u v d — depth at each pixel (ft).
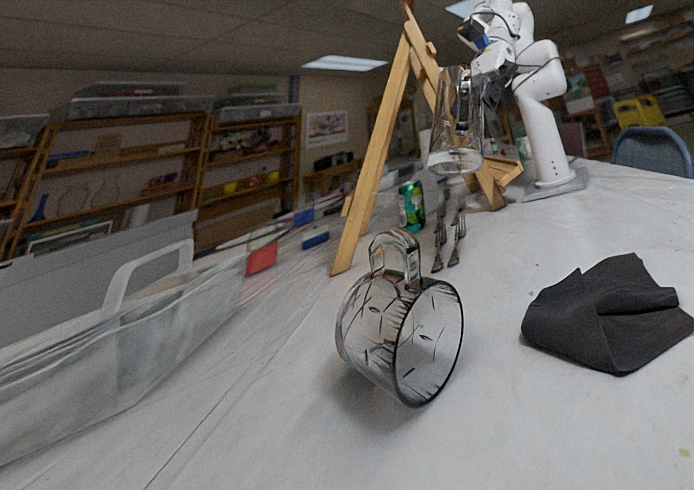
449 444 0.681
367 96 17.094
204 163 9.216
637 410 0.643
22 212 6.350
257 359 1.223
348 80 16.263
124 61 8.450
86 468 0.905
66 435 1.083
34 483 0.904
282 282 2.048
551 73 2.736
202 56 9.423
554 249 1.449
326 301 1.575
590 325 0.859
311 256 2.474
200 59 9.591
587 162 3.081
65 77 7.967
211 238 8.747
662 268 1.088
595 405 0.677
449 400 0.793
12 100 7.150
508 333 0.977
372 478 0.655
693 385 0.662
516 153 5.285
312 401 0.921
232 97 10.633
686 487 0.505
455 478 0.611
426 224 2.470
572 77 15.813
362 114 16.300
